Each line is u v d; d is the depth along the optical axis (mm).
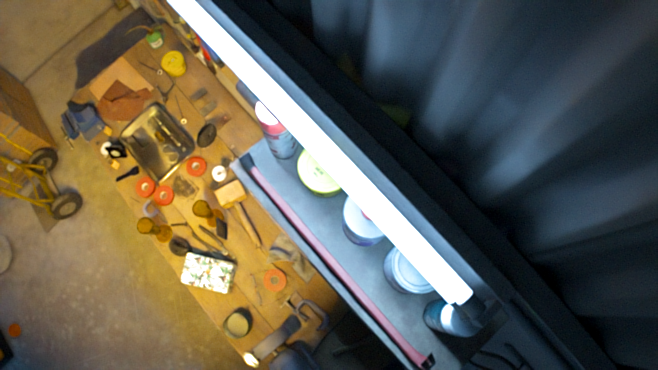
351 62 674
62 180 2627
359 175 609
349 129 616
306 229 848
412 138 637
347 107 643
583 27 274
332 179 810
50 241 2511
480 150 537
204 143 1746
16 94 2473
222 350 2350
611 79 260
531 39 326
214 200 1716
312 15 660
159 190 1707
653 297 369
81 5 2771
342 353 1557
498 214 620
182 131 1757
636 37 220
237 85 1083
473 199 604
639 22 215
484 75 397
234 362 2332
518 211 561
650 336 443
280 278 1610
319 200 884
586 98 294
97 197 2594
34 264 2467
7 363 2275
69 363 2298
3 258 2341
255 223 1691
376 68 566
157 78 1873
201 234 1678
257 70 655
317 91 632
